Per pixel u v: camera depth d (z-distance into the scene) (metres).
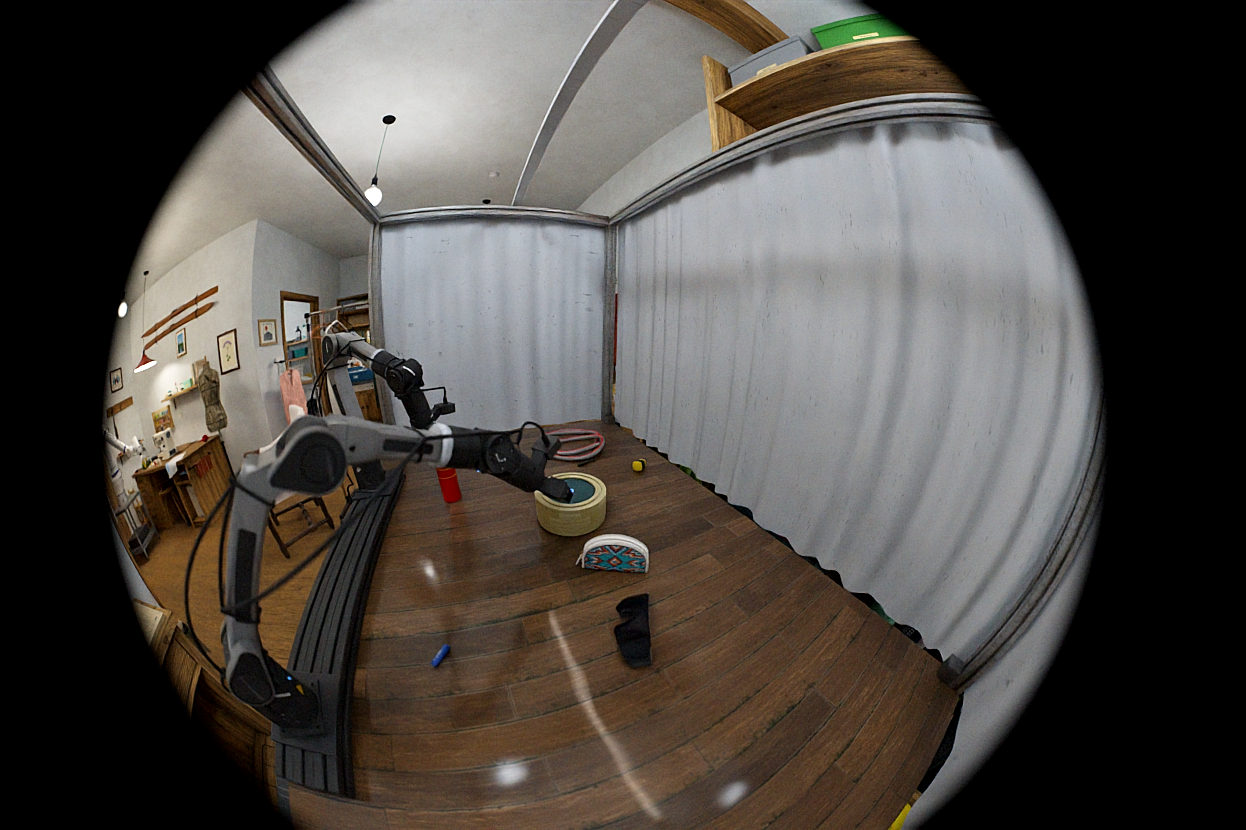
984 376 0.174
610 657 0.354
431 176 1.661
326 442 0.178
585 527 0.617
